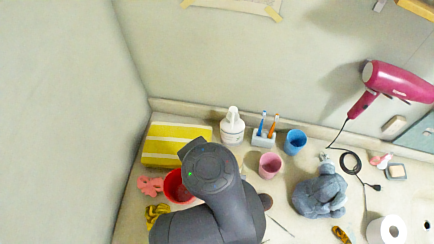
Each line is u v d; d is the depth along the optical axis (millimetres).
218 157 282
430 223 964
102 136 503
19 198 253
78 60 353
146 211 637
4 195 220
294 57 538
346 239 710
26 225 268
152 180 658
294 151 774
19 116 238
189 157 279
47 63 274
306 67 565
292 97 684
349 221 757
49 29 253
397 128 719
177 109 768
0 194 212
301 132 772
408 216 806
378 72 446
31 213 282
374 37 446
